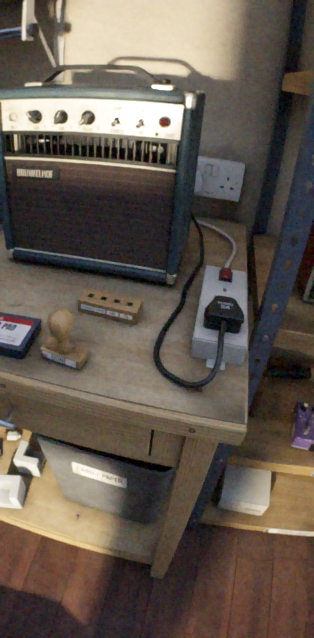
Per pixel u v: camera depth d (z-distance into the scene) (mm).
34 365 432
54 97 441
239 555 1007
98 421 472
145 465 1060
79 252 592
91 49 693
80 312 524
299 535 1058
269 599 878
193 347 456
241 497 999
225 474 1064
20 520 879
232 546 1033
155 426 400
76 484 839
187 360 461
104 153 539
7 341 437
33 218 571
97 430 486
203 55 663
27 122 478
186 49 662
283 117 688
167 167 480
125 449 500
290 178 783
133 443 487
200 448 459
